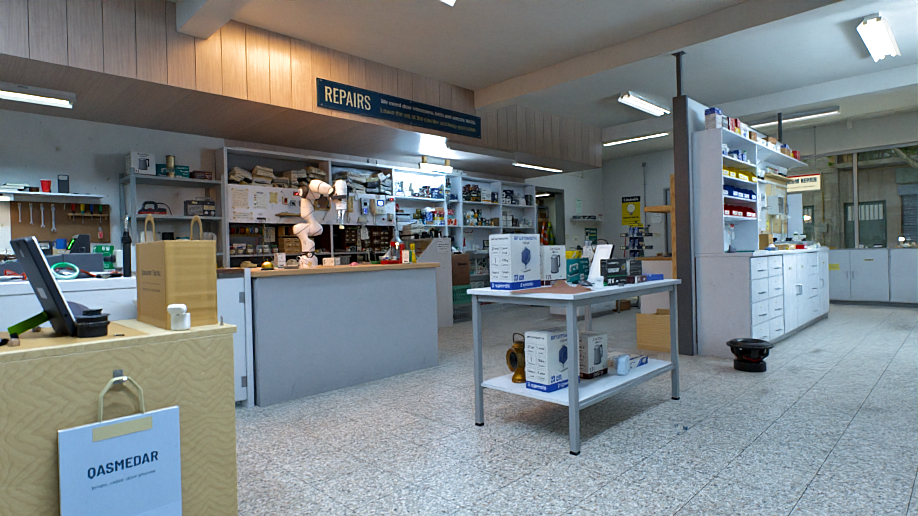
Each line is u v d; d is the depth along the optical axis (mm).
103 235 4821
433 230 6781
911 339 5016
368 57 5049
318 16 4152
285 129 5280
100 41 3531
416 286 4251
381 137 5760
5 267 1623
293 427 2911
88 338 1157
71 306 1349
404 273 4164
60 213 4596
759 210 5772
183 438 1220
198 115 4679
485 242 8359
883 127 7966
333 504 2004
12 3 3209
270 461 2438
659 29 4568
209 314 1343
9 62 3326
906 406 3006
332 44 4714
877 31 4643
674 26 4478
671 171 10300
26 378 1020
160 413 1156
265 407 3308
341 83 4857
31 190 4346
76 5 3439
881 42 4904
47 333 1254
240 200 5493
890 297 7518
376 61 5159
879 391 3317
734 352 3972
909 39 4941
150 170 4851
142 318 1430
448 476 2227
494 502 1987
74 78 3649
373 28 4400
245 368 3298
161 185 5185
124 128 4966
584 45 4886
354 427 2885
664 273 5213
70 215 4618
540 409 3123
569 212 10425
